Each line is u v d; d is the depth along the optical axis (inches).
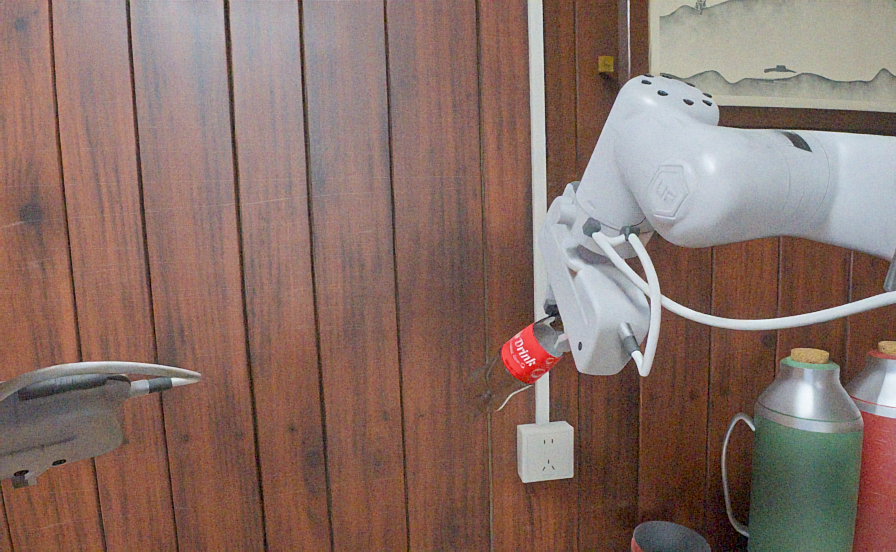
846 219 11.33
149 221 25.53
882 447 25.15
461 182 27.79
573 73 28.09
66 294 25.27
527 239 28.67
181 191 25.62
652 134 11.69
